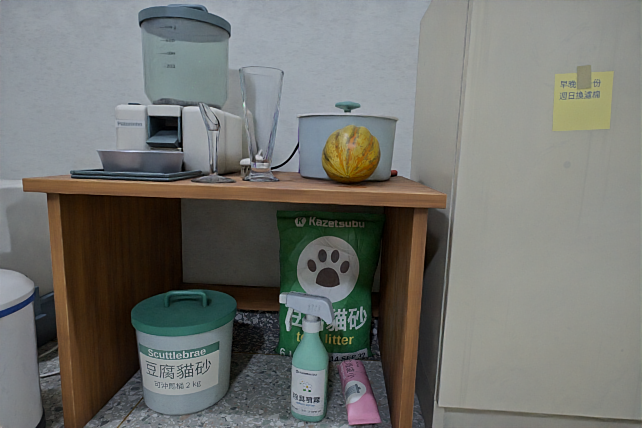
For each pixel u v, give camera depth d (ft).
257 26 3.139
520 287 1.927
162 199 3.027
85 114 3.328
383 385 2.697
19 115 3.363
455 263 1.928
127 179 1.919
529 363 1.983
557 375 1.984
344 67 3.147
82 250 2.124
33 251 2.888
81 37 3.233
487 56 1.776
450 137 2.005
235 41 3.166
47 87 3.312
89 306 2.203
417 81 3.066
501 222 1.885
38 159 3.412
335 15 3.092
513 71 1.779
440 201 1.766
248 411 2.383
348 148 2.003
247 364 2.905
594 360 1.961
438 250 2.160
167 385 2.261
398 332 2.167
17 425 1.941
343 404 2.479
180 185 1.826
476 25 1.759
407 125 3.186
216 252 3.445
